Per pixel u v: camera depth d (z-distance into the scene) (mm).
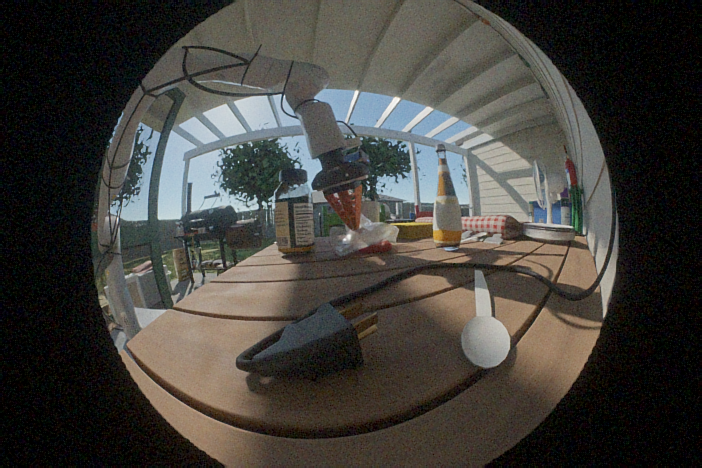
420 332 86
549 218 396
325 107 238
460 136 2660
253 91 1315
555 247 179
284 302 134
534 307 65
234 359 56
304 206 320
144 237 406
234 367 51
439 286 149
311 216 345
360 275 205
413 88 1585
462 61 797
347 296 134
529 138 1408
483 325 72
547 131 909
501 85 864
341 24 550
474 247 306
